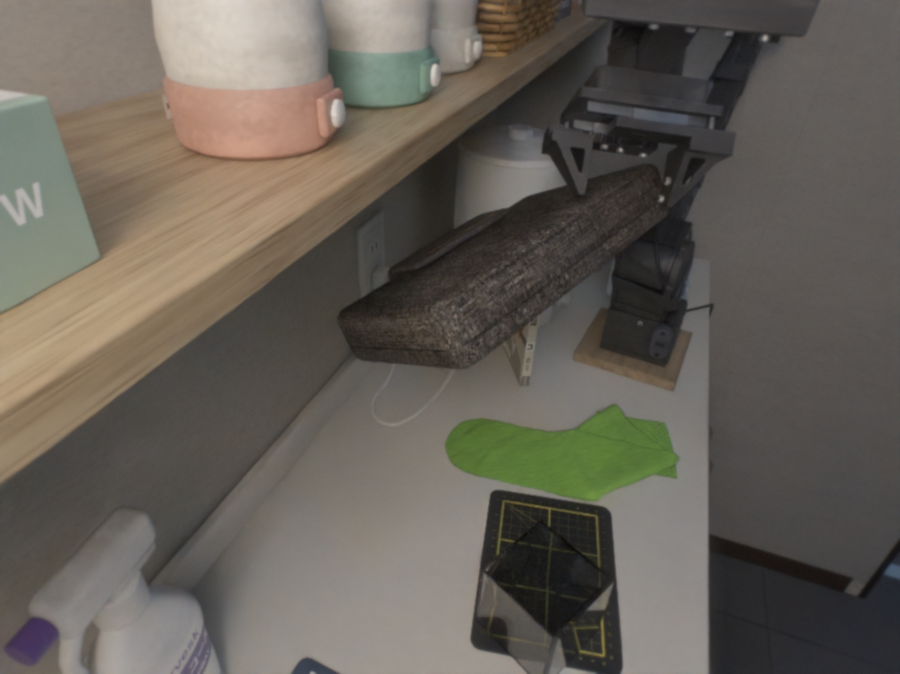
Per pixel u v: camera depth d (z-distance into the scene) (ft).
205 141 0.922
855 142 3.343
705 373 2.819
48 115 0.564
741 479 4.790
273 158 0.948
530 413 2.536
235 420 1.905
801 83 3.288
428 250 1.653
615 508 2.132
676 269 2.403
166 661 1.277
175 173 0.886
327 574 1.873
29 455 0.489
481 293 1.212
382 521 2.047
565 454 2.302
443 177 3.250
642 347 2.758
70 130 1.037
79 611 1.047
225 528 1.902
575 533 2.024
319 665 1.635
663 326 2.645
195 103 0.890
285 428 2.225
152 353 0.591
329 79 0.982
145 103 1.207
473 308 1.200
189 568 1.769
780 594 4.974
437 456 2.309
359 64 1.182
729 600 4.908
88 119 1.097
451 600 1.816
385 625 1.744
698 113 1.405
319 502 2.105
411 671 1.640
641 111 1.406
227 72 0.862
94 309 0.573
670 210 2.537
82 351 0.519
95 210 0.764
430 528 2.030
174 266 0.650
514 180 2.582
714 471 4.843
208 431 1.785
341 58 1.182
